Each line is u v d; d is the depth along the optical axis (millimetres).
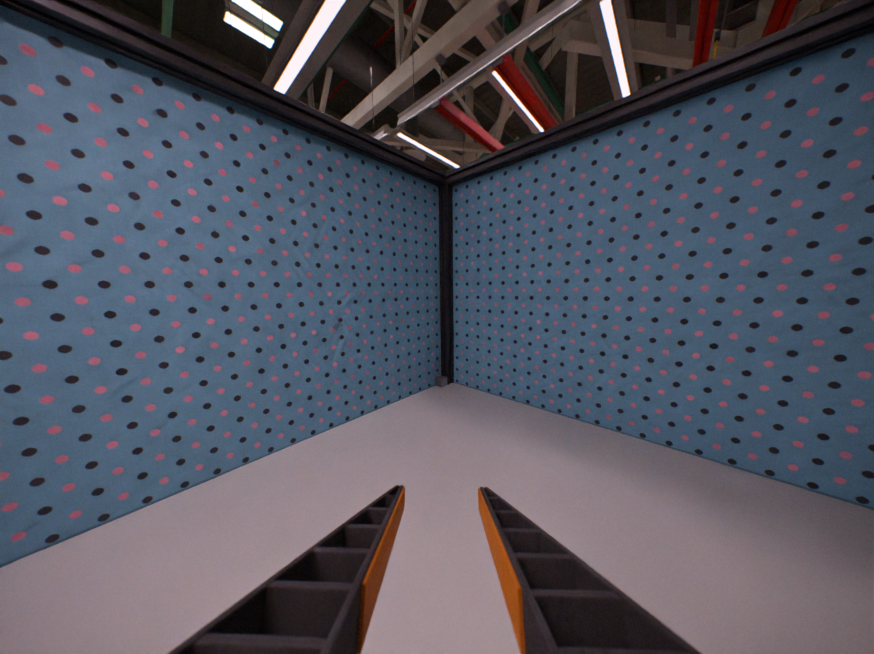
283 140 604
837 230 448
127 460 468
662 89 552
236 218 553
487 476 553
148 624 315
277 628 64
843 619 308
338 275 730
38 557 398
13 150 365
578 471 563
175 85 472
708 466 571
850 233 440
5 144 360
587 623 63
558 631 62
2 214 363
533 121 4668
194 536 428
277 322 627
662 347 626
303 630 64
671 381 621
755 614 315
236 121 539
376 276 823
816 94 447
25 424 390
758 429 536
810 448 494
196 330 521
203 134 505
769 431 526
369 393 841
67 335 410
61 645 298
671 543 403
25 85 367
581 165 696
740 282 530
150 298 472
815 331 475
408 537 420
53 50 380
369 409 847
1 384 373
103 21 392
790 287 488
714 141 532
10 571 378
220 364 554
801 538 407
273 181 596
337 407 762
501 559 85
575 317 750
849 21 399
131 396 465
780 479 524
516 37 2225
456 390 1022
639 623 59
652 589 342
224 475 569
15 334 378
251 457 611
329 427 749
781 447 518
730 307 543
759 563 372
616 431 713
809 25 423
